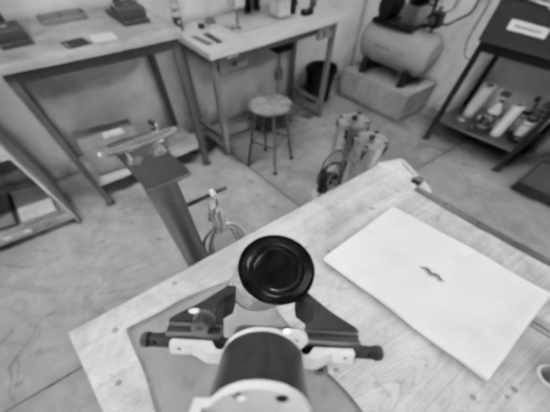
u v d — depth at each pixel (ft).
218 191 2.969
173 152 6.797
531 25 5.364
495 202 6.535
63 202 5.867
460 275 1.931
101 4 5.303
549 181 6.090
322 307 0.768
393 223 2.217
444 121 7.532
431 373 1.617
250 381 0.404
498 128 6.939
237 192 6.758
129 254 5.697
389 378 1.601
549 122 6.890
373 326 1.780
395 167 5.440
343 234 2.218
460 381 1.594
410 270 1.945
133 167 2.133
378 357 0.617
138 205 6.511
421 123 8.486
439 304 1.801
